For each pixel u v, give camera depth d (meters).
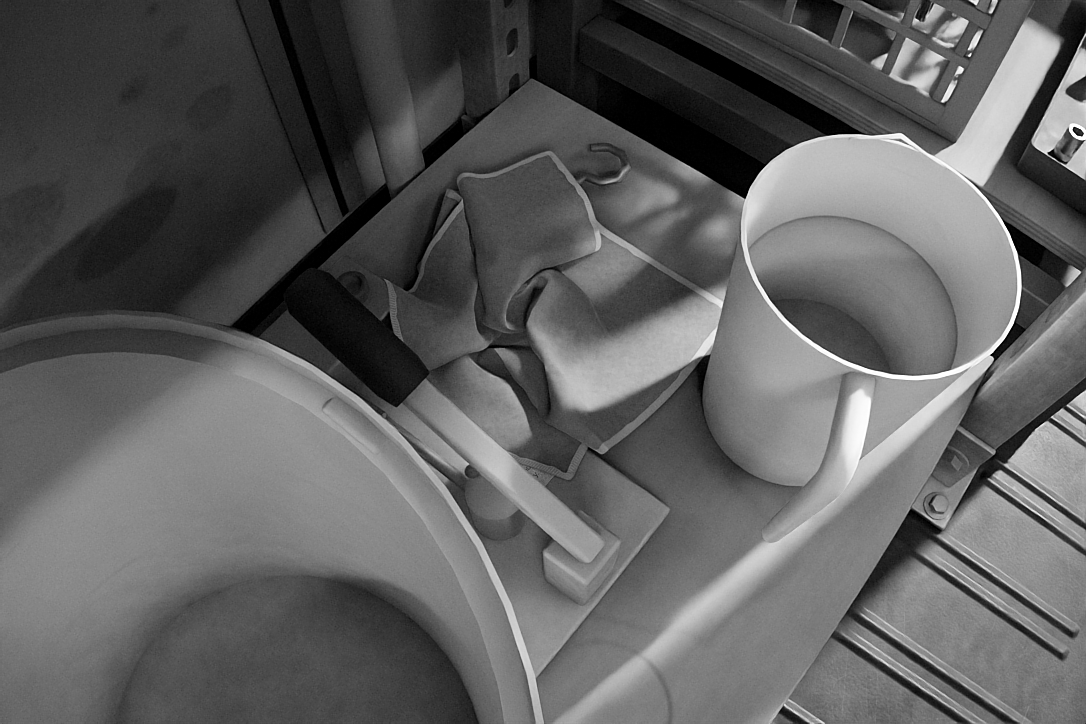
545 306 0.564
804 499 0.380
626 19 0.911
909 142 0.413
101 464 0.346
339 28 0.573
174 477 0.370
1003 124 0.628
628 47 0.697
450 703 0.467
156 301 0.584
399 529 0.310
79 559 0.387
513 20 0.619
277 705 0.463
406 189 0.638
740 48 0.658
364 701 0.466
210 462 0.359
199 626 0.483
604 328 0.578
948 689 0.589
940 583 0.628
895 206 0.449
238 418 0.313
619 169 0.647
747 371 0.434
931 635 0.609
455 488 0.518
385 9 0.508
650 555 0.513
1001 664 0.596
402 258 0.609
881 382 0.362
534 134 0.663
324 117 0.618
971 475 0.663
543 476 0.522
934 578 0.630
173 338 0.281
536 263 0.558
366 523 0.351
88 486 0.354
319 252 0.720
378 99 0.575
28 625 0.373
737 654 0.484
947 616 0.616
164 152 0.507
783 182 0.429
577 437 0.526
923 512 0.650
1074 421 0.692
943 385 0.377
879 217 0.462
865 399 0.355
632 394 0.557
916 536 0.647
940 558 0.638
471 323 0.536
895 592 0.626
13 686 0.366
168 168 0.519
